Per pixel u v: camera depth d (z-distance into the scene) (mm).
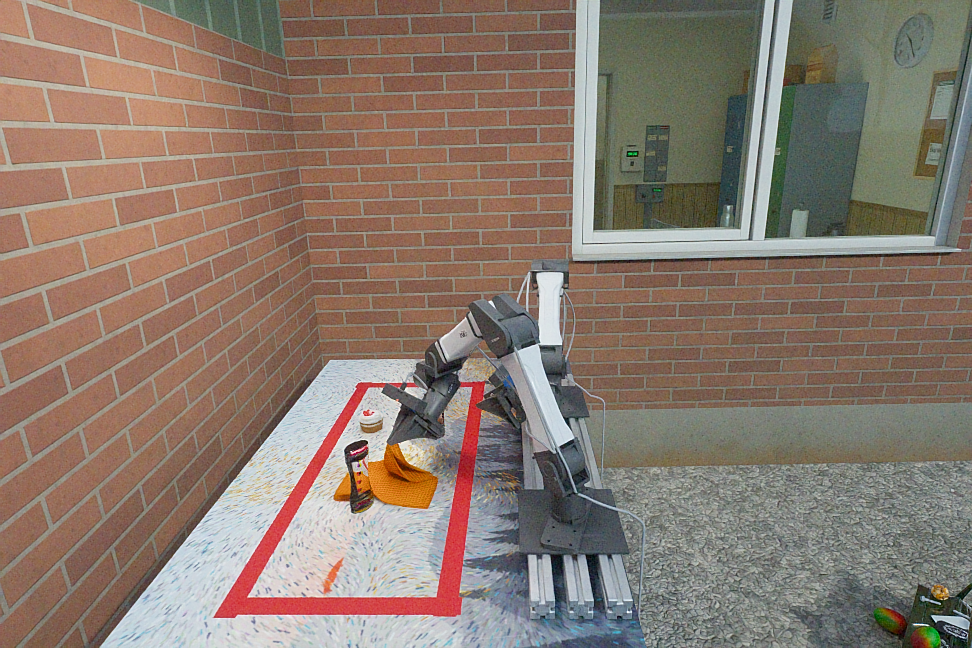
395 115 2269
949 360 2577
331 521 1217
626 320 2523
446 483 1341
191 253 1492
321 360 2573
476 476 1366
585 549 1047
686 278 2465
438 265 2451
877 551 2160
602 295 2489
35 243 986
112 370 1176
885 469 2678
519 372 1108
